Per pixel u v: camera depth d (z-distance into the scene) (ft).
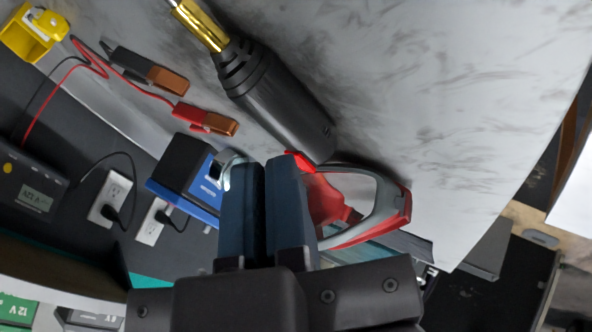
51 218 1.638
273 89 0.608
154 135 2.279
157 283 2.842
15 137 1.429
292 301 0.252
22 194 1.431
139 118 2.120
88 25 0.934
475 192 0.718
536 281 7.630
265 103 0.615
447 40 0.379
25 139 1.492
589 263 6.937
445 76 0.443
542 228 7.045
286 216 0.405
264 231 0.458
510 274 8.018
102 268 2.241
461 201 0.807
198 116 1.193
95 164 1.837
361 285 0.313
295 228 0.393
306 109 0.677
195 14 0.498
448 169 0.694
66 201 1.855
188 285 0.272
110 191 2.124
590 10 0.203
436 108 0.526
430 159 0.700
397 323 0.290
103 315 1.930
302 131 0.688
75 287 1.601
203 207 1.810
